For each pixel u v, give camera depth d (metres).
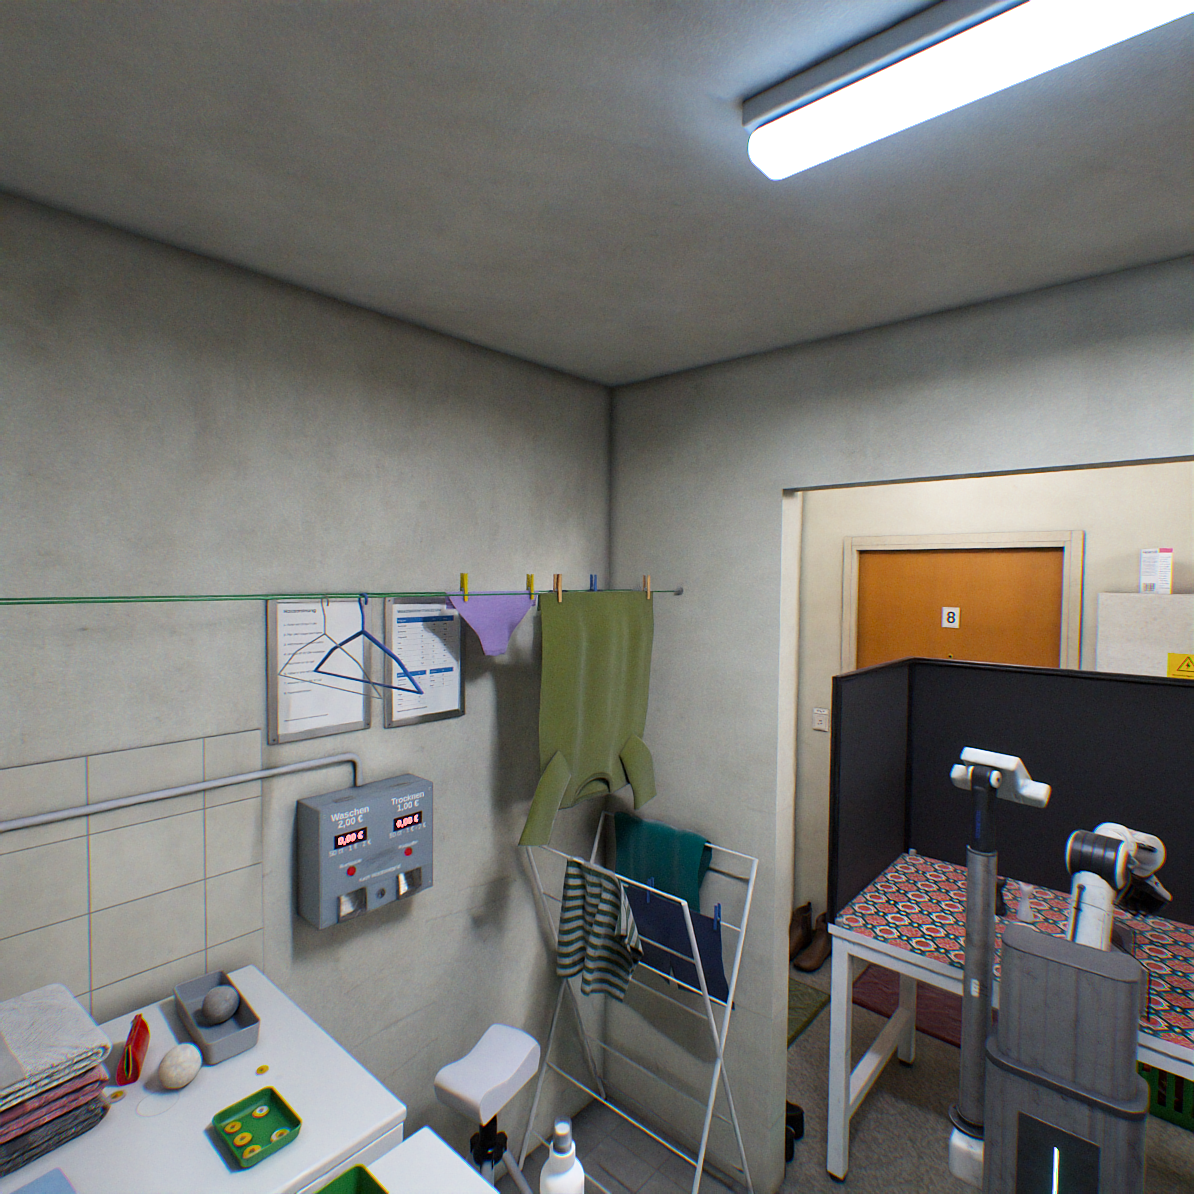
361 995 1.736
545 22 0.806
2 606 1.195
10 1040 1.035
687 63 0.869
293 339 1.556
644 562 2.294
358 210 1.229
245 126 1.000
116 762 1.323
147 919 1.371
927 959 1.905
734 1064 2.103
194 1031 1.223
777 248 1.355
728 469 2.074
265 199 1.196
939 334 1.676
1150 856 1.641
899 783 2.565
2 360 1.185
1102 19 0.694
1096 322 1.470
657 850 2.162
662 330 1.814
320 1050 1.221
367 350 1.692
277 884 1.568
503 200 1.191
